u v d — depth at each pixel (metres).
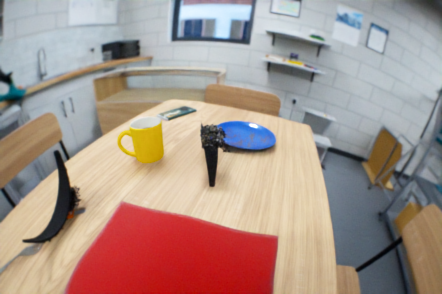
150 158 0.413
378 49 1.291
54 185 0.313
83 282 0.182
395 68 1.333
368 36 1.246
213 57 1.919
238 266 0.252
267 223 0.326
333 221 1.302
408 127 1.656
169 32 1.820
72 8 0.917
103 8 1.299
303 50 1.616
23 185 0.815
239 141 0.545
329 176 1.791
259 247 0.282
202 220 0.312
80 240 0.235
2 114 0.453
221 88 0.845
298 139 0.632
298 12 1.351
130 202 0.321
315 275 0.248
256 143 0.548
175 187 0.371
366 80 1.569
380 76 1.471
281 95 2.014
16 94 0.584
